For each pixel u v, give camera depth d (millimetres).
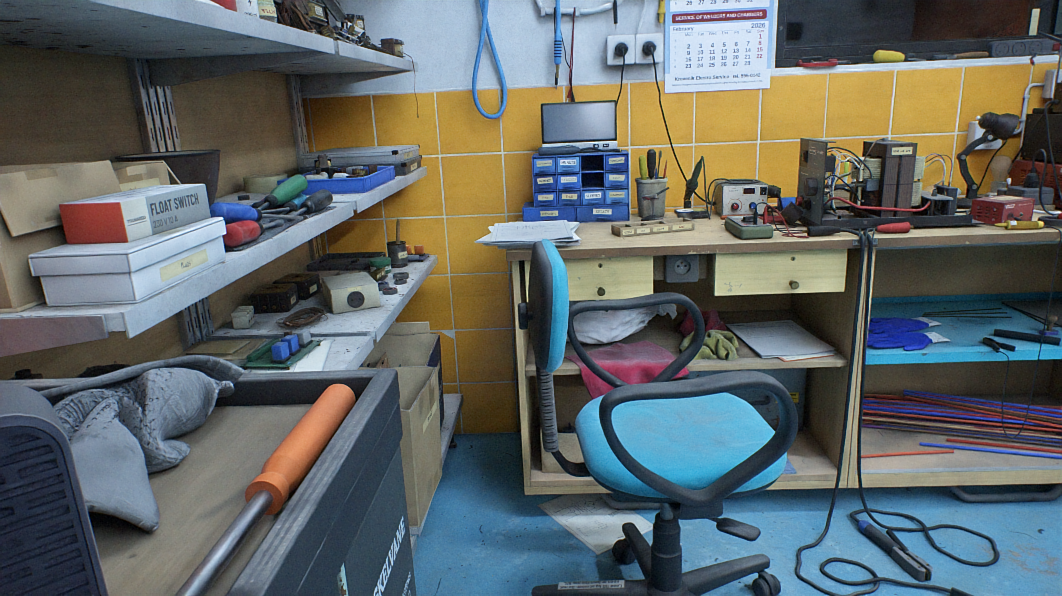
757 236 1765
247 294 1799
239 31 946
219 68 1365
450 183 2306
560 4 2149
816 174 1834
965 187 2254
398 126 2260
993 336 1958
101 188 821
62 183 759
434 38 2189
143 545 353
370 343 1490
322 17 1688
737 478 1175
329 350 1427
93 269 697
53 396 443
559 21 2122
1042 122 2050
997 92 2171
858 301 1750
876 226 1767
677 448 1327
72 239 739
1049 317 1935
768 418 2186
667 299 1584
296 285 1785
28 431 229
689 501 1184
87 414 390
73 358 1158
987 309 2187
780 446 1152
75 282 706
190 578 302
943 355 1864
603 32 2168
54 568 240
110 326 685
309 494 355
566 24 2165
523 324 1313
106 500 345
